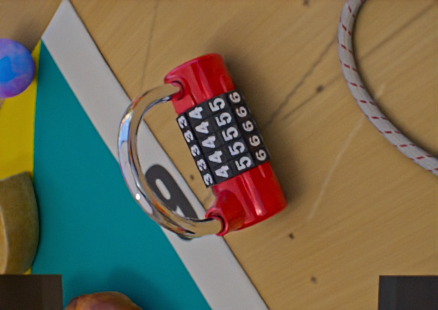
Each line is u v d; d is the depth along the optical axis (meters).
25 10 0.417
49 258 0.467
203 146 0.304
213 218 0.292
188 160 0.360
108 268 0.427
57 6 0.397
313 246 0.322
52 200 0.447
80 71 0.396
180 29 0.341
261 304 0.351
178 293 0.391
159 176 0.375
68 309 0.436
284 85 0.310
